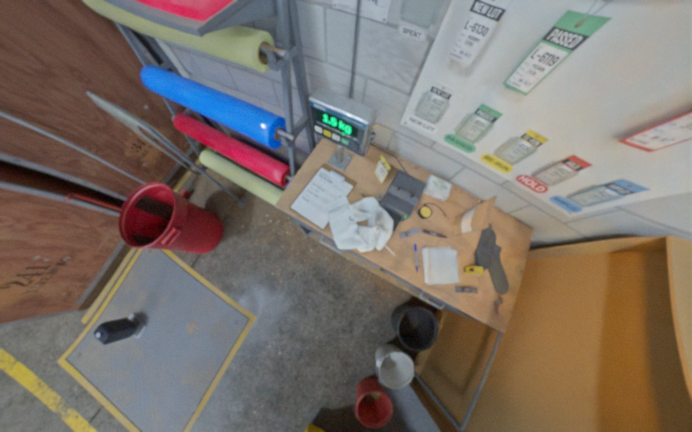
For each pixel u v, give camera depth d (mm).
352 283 1712
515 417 692
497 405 783
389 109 813
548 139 533
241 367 1501
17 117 889
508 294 821
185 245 1412
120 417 1344
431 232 887
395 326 1429
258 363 1515
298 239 1819
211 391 1433
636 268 599
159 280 1688
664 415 464
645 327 530
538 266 987
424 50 539
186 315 1608
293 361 1526
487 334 1087
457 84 563
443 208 938
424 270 843
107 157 1277
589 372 576
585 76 379
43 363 1451
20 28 822
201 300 1649
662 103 365
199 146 2044
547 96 448
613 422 504
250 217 1875
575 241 825
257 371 1496
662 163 437
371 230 765
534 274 988
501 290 822
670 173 446
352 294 1686
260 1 468
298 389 1463
